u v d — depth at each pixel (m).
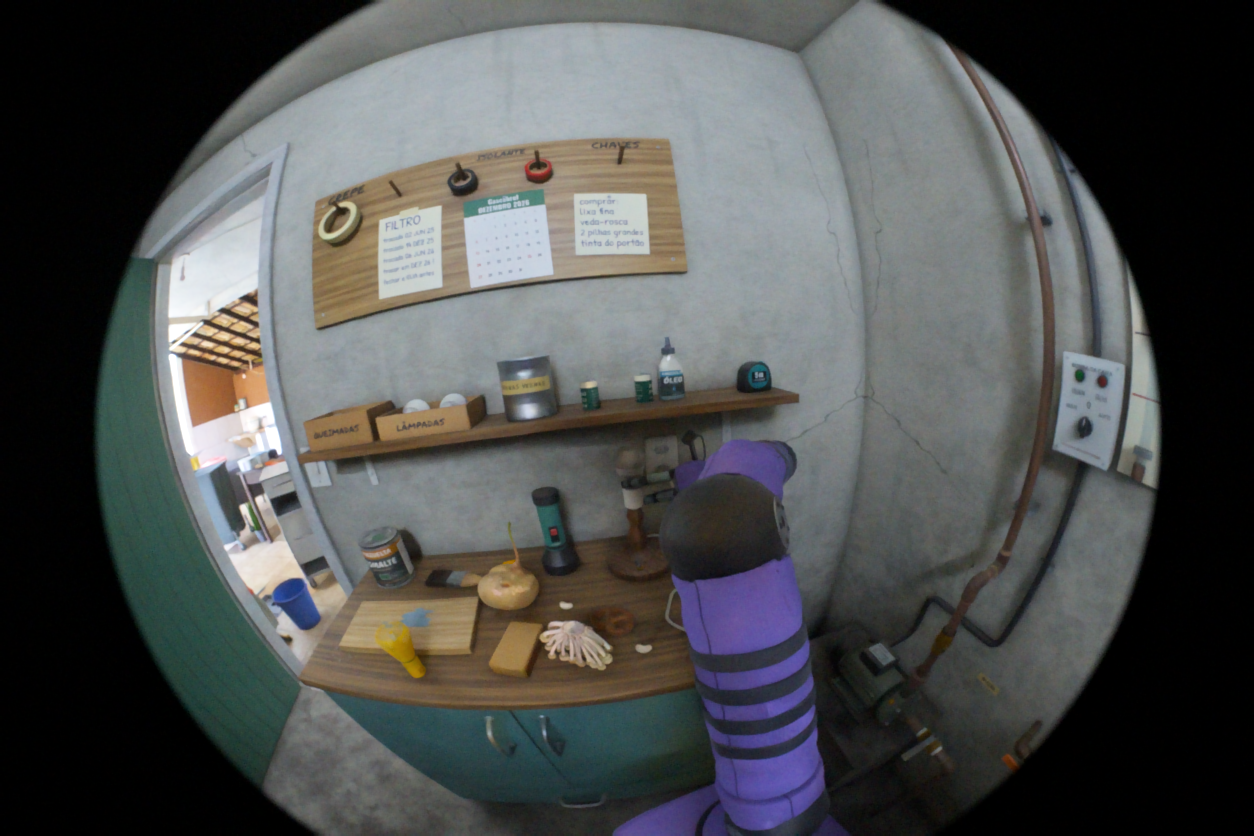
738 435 0.856
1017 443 0.421
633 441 0.821
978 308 0.463
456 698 0.405
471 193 0.597
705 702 0.222
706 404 0.659
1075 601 0.226
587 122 0.591
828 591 1.090
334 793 0.444
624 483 0.662
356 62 0.346
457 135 0.553
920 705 0.536
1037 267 0.289
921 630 0.651
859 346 0.841
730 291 0.755
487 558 0.806
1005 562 0.396
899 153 0.481
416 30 0.322
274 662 0.834
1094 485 0.234
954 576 0.575
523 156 0.588
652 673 0.462
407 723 0.434
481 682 0.443
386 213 0.573
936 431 0.643
